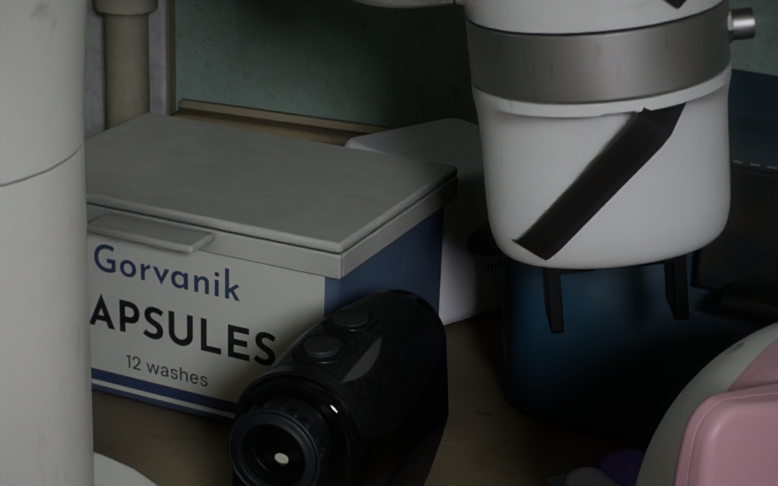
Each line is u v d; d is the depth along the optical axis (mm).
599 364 609
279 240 583
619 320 601
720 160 514
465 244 701
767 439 382
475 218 700
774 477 387
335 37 808
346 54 808
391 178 640
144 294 618
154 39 832
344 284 588
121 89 821
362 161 658
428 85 799
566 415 624
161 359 623
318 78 818
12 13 318
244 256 590
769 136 576
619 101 481
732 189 560
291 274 588
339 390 483
